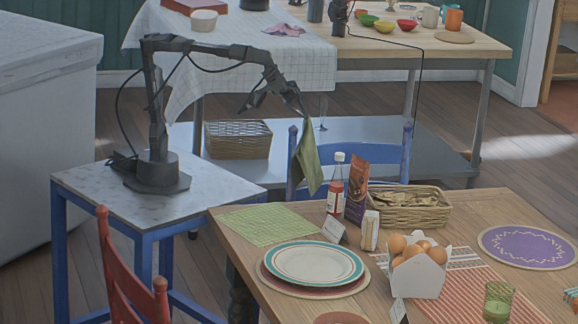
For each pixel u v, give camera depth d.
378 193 2.973
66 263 3.039
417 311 2.462
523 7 6.733
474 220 3.029
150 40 2.779
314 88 4.226
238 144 4.541
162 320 2.113
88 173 2.970
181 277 3.987
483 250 2.829
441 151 5.050
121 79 6.065
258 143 4.579
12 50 3.571
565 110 6.925
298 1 4.868
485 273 2.703
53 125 3.813
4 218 3.670
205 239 4.334
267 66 2.817
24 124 3.650
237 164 4.513
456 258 2.764
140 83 6.136
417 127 5.343
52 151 3.848
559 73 7.195
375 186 2.988
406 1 6.796
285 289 2.454
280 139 4.888
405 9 5.128
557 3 6.729
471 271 2.703
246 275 2.538
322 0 4.570
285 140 4.885
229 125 4.700
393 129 5.259
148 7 4.578
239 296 2.843
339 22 4.376
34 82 3.623
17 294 3.647
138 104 5.834
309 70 4.184
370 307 2.447
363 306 2.446
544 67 6.917
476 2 7.053
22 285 3.714
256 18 4.532
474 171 4.864
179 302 3.404
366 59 4.374
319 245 2.667
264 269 2.534
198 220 2.851
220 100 6.102
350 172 2.838
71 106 3.888
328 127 5.147
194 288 3.921
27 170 3.732
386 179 4.648
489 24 7.131
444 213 2.917
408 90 5.419
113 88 6.046
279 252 2.595
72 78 3.848
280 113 6.027
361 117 5.368
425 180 5.349
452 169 4.837
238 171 4.439
